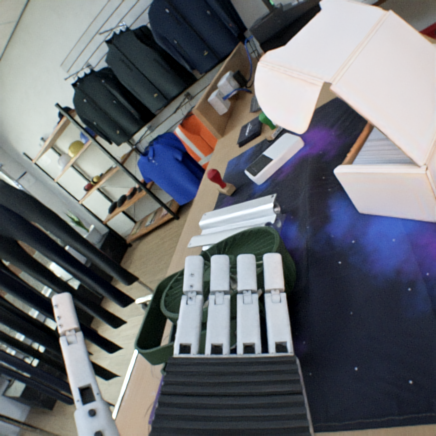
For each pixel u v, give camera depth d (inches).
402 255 11.14
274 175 22.59
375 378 8.78
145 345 12.72
